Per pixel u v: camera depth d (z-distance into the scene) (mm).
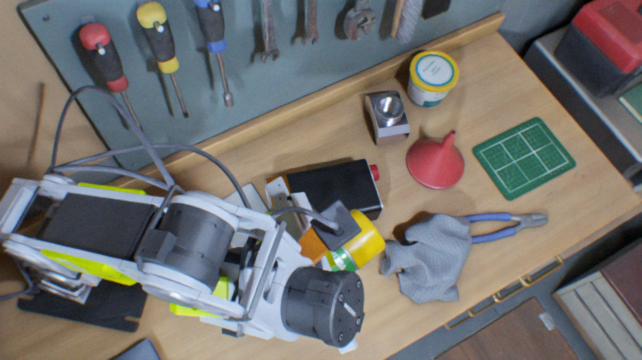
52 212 547
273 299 413
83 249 427
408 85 1074
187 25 690
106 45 594
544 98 1106
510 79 1124
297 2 763
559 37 1312
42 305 872
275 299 412
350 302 420
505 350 1724
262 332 425
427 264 875
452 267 868
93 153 842
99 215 442
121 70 639
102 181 923
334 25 858
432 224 892
